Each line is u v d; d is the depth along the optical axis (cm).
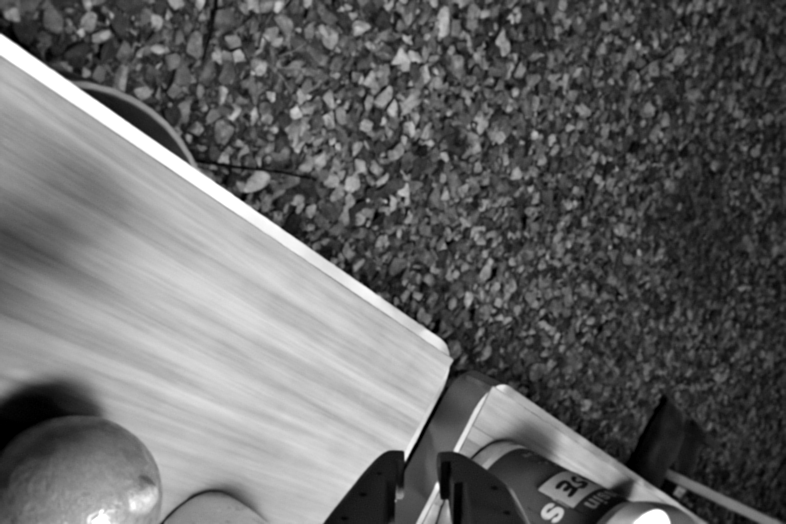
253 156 139.5
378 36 150.3
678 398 284.6
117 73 119.5
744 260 289.0
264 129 139.5
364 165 155.2
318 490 49.0
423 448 58.4
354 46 146.6
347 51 146.0
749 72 251.1
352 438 49.7
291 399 45.4
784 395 359.8
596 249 221.6
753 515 261.3
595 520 53.8
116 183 35.0
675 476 275.0
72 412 36.6
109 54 116.3
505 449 59.3
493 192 185.4
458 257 183.4
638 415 265.0
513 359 207.7
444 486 25.1
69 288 34.9
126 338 37.4
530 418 62.9
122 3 116.5
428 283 177.9
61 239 34.0
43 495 31.2
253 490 45.4
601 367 240.5
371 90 152.9
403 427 52.7
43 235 33.5
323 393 47.0
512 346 206.4
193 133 130.7
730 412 320.5
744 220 280.0
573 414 238.8
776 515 399.7
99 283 35.7
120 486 31.9
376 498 23.2
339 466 49.6
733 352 306.8
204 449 42.2
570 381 228.9
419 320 178.8
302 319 44.3
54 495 31.2
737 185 268.5
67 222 34.0
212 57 129.0
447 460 24.8
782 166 286.1
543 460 58.9
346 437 49.3
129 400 38.4
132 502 32.1
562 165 198.7
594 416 246.1
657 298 251.1
